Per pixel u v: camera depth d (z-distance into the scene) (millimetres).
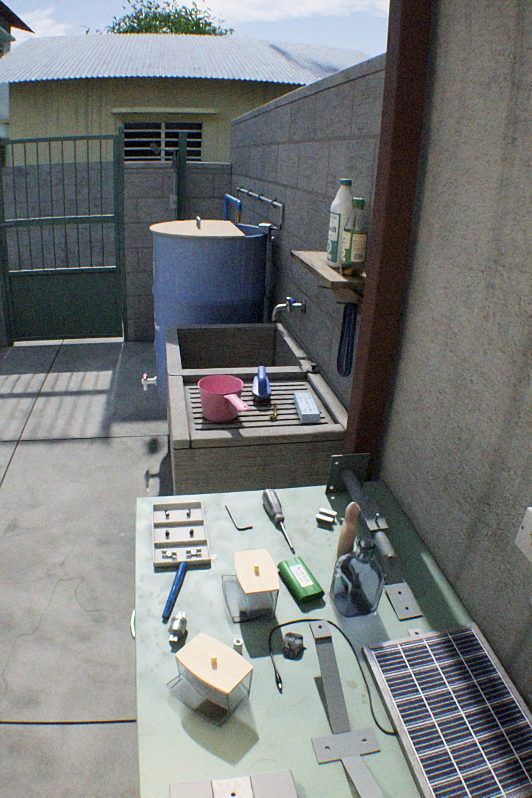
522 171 730
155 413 3198
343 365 1638
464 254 927
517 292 782
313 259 1518
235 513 1198
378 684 768
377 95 1229
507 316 814
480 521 910
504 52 714
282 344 2213
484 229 855
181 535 1112
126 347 4210
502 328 830
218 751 668
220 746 676
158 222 3943
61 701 1414
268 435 1438
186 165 3775
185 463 1425
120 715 1397
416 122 973
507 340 818
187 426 1462
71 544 2088
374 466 1415
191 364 2318
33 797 1108
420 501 1150
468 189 889
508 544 822
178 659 732
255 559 944
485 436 894
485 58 768
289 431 1461
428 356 1096
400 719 706
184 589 972
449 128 922
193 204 3930
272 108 2395
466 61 825
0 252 3788
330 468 1241
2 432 2878
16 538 2084
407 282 1172
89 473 2573
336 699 733
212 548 1085
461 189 912
